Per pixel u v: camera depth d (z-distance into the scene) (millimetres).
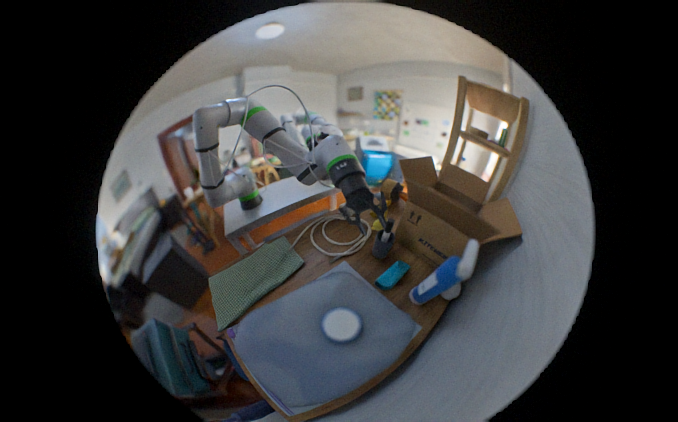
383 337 176
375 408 81
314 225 511
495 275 185
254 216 643
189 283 675
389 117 2105
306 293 240
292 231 486
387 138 2293
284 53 612
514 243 164
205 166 305
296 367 132
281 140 372
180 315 537
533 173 114
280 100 1737
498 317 95
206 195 403
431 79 953
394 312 222
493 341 67
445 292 273
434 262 367
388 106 1935
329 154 354
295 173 439
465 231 241
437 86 1003
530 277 72
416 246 398
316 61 1118
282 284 337
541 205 83
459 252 284
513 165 225
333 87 2266
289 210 741
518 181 214
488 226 155
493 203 311
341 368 137
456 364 89
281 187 878
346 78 1935
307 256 410
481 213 340
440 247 328
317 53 808
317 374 126
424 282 264
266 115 313
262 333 168
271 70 1023
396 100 1722
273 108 1796
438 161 2004
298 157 404
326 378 122
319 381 116
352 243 446
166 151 809
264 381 100
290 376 117
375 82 1661
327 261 399
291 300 227
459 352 110
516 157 195
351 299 236
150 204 913
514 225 163
